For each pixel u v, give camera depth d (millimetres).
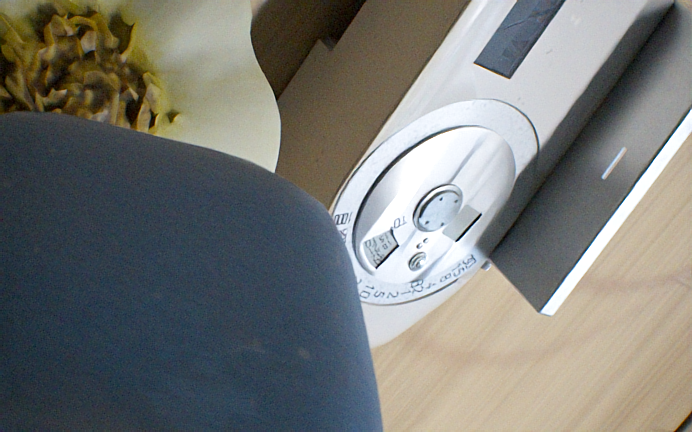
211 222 66
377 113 187
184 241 64
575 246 203
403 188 192
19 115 69
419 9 185
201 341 59
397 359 244
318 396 59
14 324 56
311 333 62
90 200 64
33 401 53
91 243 62
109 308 59
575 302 260
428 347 246
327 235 69
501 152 198
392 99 186
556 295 204
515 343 258
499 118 195
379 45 188
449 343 248
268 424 57
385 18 189
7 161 65
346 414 59
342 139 189
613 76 201
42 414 52
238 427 56
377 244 197
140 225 64
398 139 188
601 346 272
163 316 59
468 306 245
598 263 256
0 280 58
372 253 197
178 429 55
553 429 280
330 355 61
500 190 202
